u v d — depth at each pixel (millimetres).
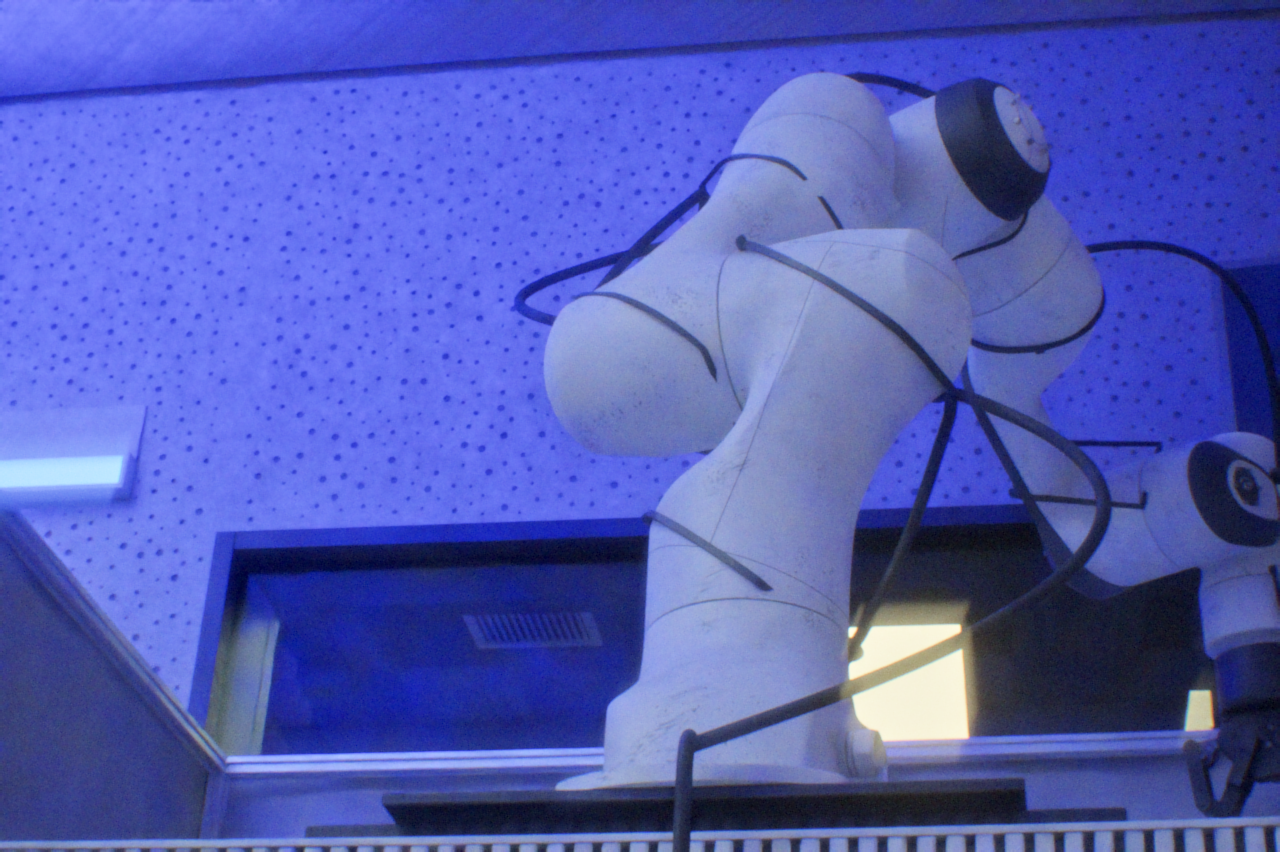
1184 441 2929
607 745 1045
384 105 3467
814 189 1351
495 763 2403
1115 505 1745
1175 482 1726
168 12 3389
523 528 3006
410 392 3172
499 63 3473
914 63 3339
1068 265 1638
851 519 1209
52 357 3318
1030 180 1503
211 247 3373
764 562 1157
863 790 981
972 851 940
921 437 2997
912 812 996
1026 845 937
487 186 3347
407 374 3189
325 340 3245
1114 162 3184
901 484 2965
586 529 2990
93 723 2196
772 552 1160
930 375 1225
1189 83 3236
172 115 3530
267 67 3492
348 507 3087
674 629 1151
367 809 2434
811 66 3368
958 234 1526
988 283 1629
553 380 1292
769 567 1155
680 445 1287
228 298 3316
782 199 1348
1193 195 3132
